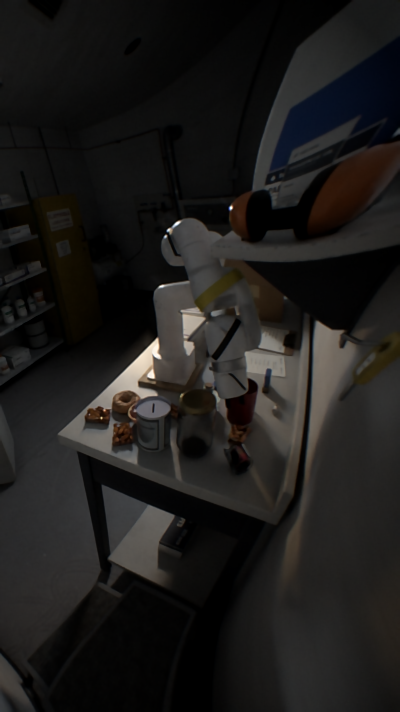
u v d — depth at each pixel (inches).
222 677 24.36
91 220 154.55
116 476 32.00
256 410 26.91
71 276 122.89
